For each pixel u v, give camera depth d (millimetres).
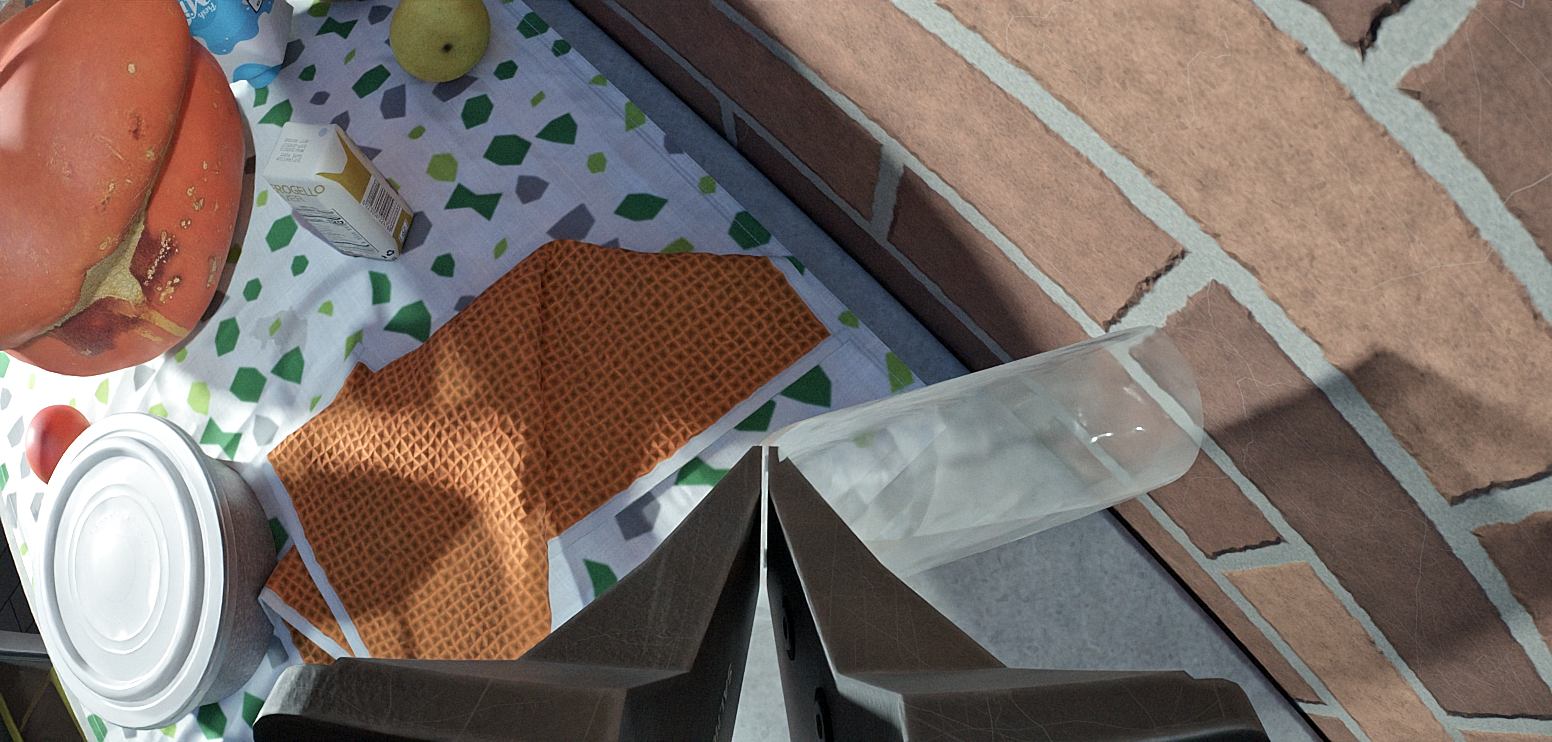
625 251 425
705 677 77
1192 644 365
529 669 59
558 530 389
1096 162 226
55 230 278
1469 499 170
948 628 77
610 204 448
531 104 473
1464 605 193
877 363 416
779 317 421
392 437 388
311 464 388
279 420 411
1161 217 218
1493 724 205
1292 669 335
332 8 512
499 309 401
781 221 443
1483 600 183
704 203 447
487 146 464
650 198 449
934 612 80
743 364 415
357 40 499
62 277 287
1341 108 140
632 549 388
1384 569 224
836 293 429
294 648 368
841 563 89
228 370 422
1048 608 375
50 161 266
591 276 426
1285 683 352
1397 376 173
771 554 109
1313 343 195
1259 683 356
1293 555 273
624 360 413
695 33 393
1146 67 182
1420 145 127
